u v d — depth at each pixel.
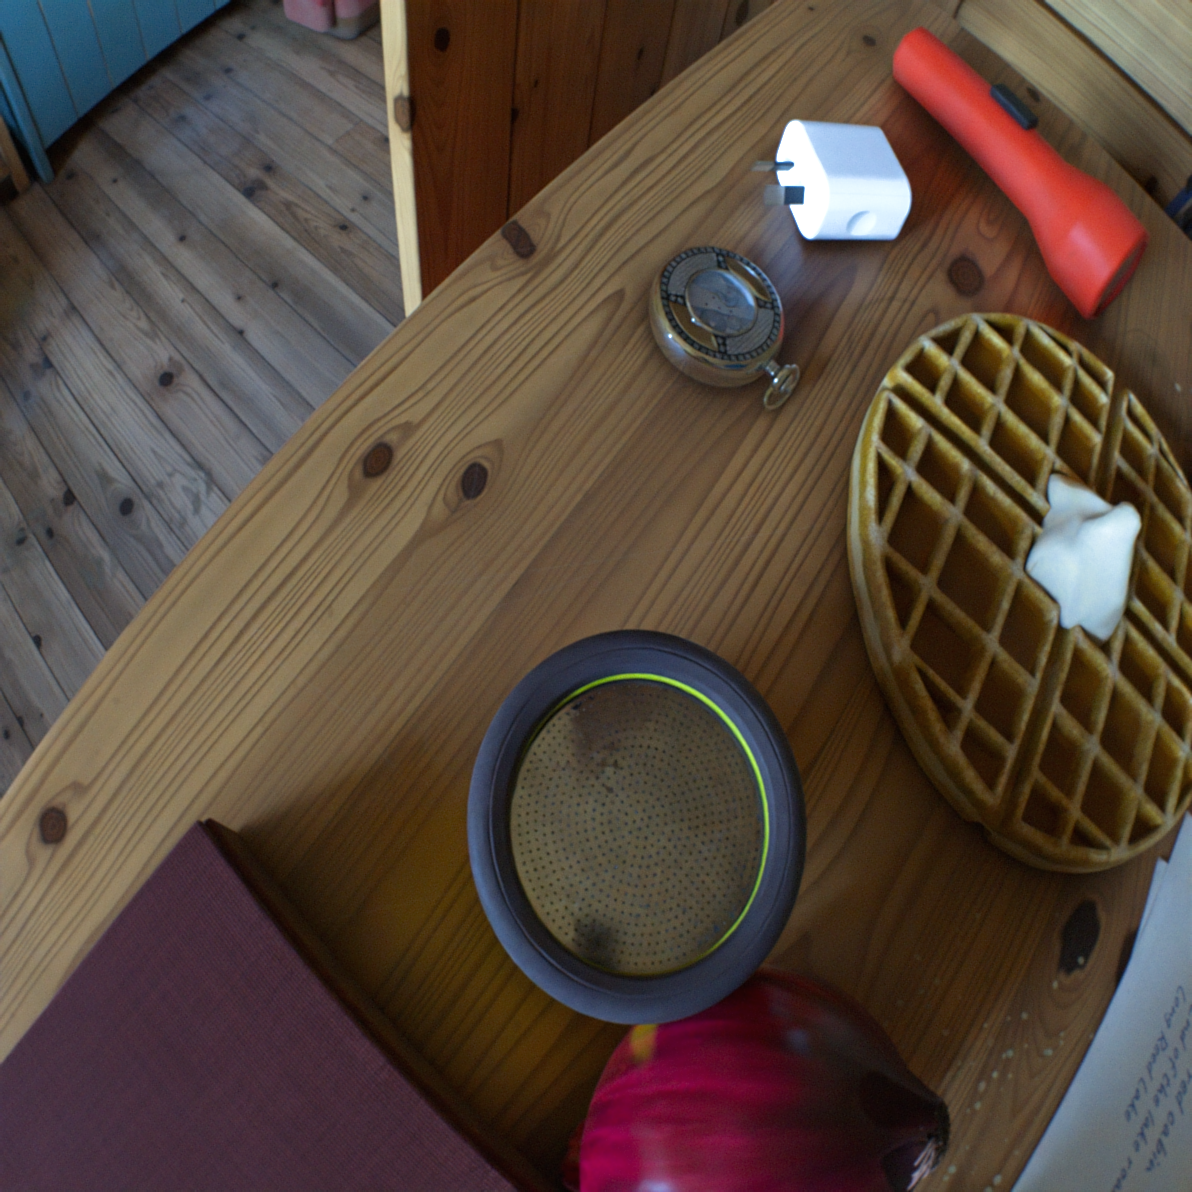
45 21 1.114
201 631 0.206
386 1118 0.147
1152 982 0.193
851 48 0.340
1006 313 0.262
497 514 0.229
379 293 1.310
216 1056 0.146
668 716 0.157
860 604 0.225
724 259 0.258
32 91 1.180
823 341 0.266
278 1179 0.137
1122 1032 0.186
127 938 0.152
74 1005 0.143
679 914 0.142
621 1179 0.121
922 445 0.233
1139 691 0.218
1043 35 0.841
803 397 0.256
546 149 0.564
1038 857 0.196
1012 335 0.263
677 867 0.145
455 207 0.523
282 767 0.197
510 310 0.255
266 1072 0.147
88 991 0.145
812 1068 0.122
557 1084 0.177
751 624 0.225
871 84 0.330
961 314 0.281
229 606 0.210
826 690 0.221
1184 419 0.285
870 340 0.269
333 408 0.235
